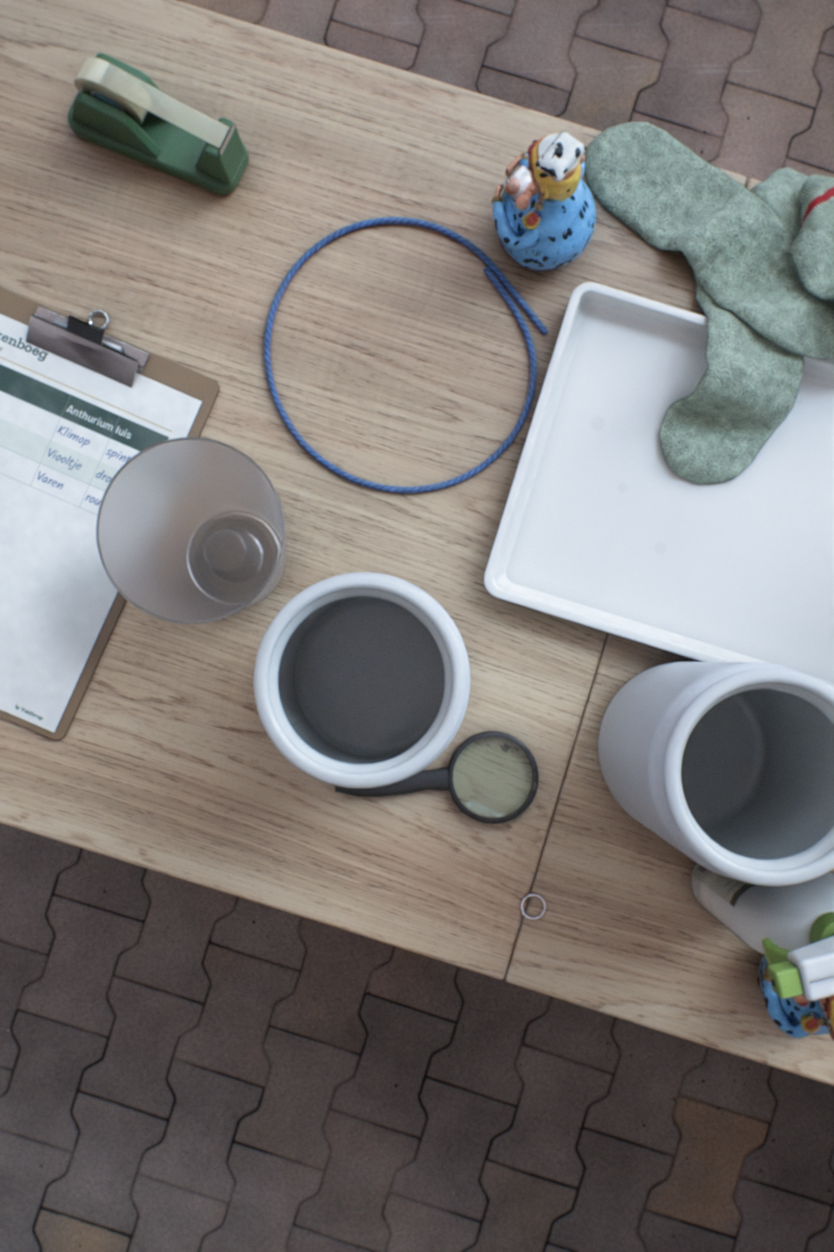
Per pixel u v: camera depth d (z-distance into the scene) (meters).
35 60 0.859
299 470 0.847
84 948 1.738
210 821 0.835
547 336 0.852
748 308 0.817
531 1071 1.734
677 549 0.842
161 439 0.843
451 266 0.854
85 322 0.829
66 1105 1.727
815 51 1.808
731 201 0.840
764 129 1.801
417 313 0.853
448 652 0.627
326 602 0.638
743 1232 1.725
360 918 0.832
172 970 1.737
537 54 1.804
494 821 0.825
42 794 0.835
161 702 0.838
